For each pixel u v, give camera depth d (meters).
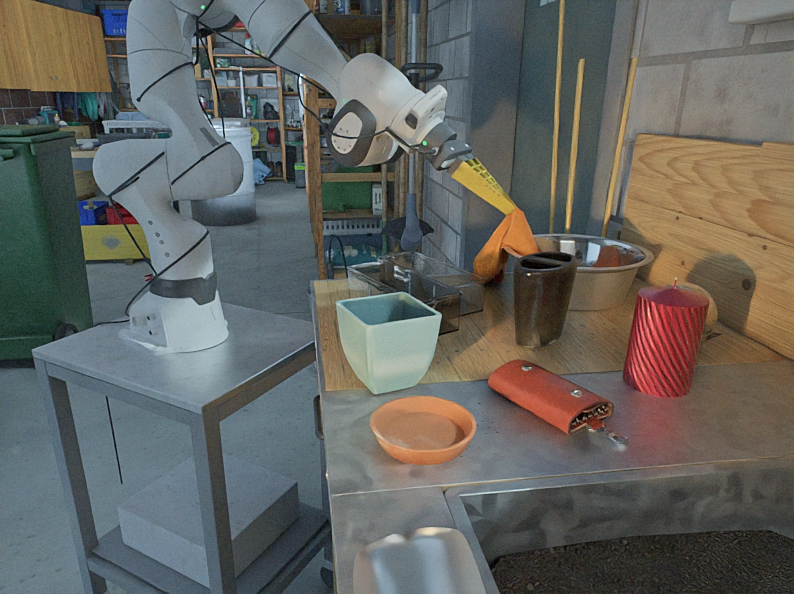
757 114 0.804
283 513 1.326
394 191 3.482
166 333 1.105
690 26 0.929
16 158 2.324
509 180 2.150
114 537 1.328
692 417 0.588
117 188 1.015
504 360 0.709
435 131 0.937
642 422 0.579
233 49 7.565
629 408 0.604
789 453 0.531
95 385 1.062
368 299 0.656
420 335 0.602
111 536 1.331
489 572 0.399
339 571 0.398
